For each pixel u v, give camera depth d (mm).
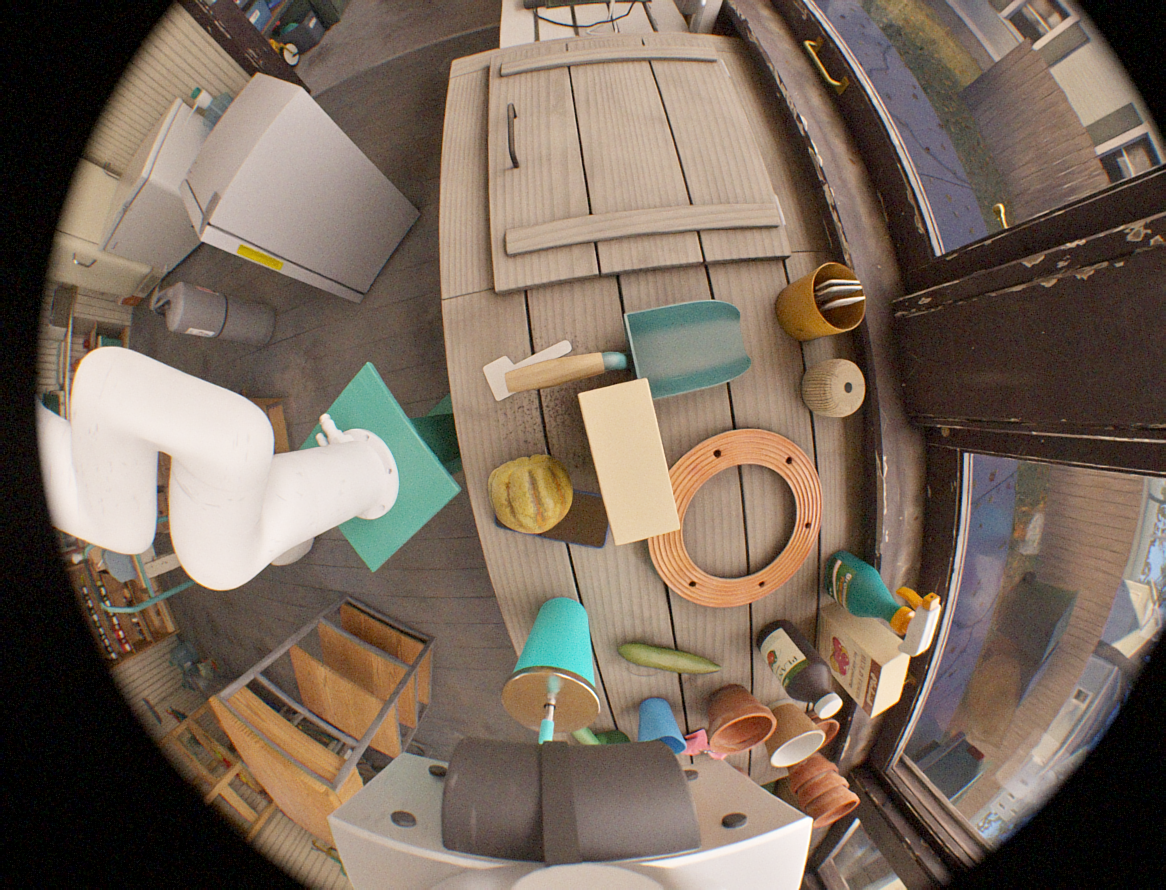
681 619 462
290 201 651
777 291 482
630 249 450
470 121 459
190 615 1031
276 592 1173
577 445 460
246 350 1204
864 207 435
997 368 257
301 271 849
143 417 76
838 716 477
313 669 747
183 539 108
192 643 994
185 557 108
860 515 484
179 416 106
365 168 848
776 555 474
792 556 455
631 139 455
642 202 453
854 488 484
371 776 988
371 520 418
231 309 921
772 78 448
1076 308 140
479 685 1249
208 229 422
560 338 462
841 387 411
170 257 986
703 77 466
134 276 752
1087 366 135
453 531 1270
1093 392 129
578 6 539
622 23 544
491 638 1264
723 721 375
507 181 442
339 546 1226
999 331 248
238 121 416
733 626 467
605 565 458
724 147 464
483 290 458
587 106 452
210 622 1068
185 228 913
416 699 1005
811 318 401
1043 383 194
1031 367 209
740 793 53
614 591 458
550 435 458
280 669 1133
